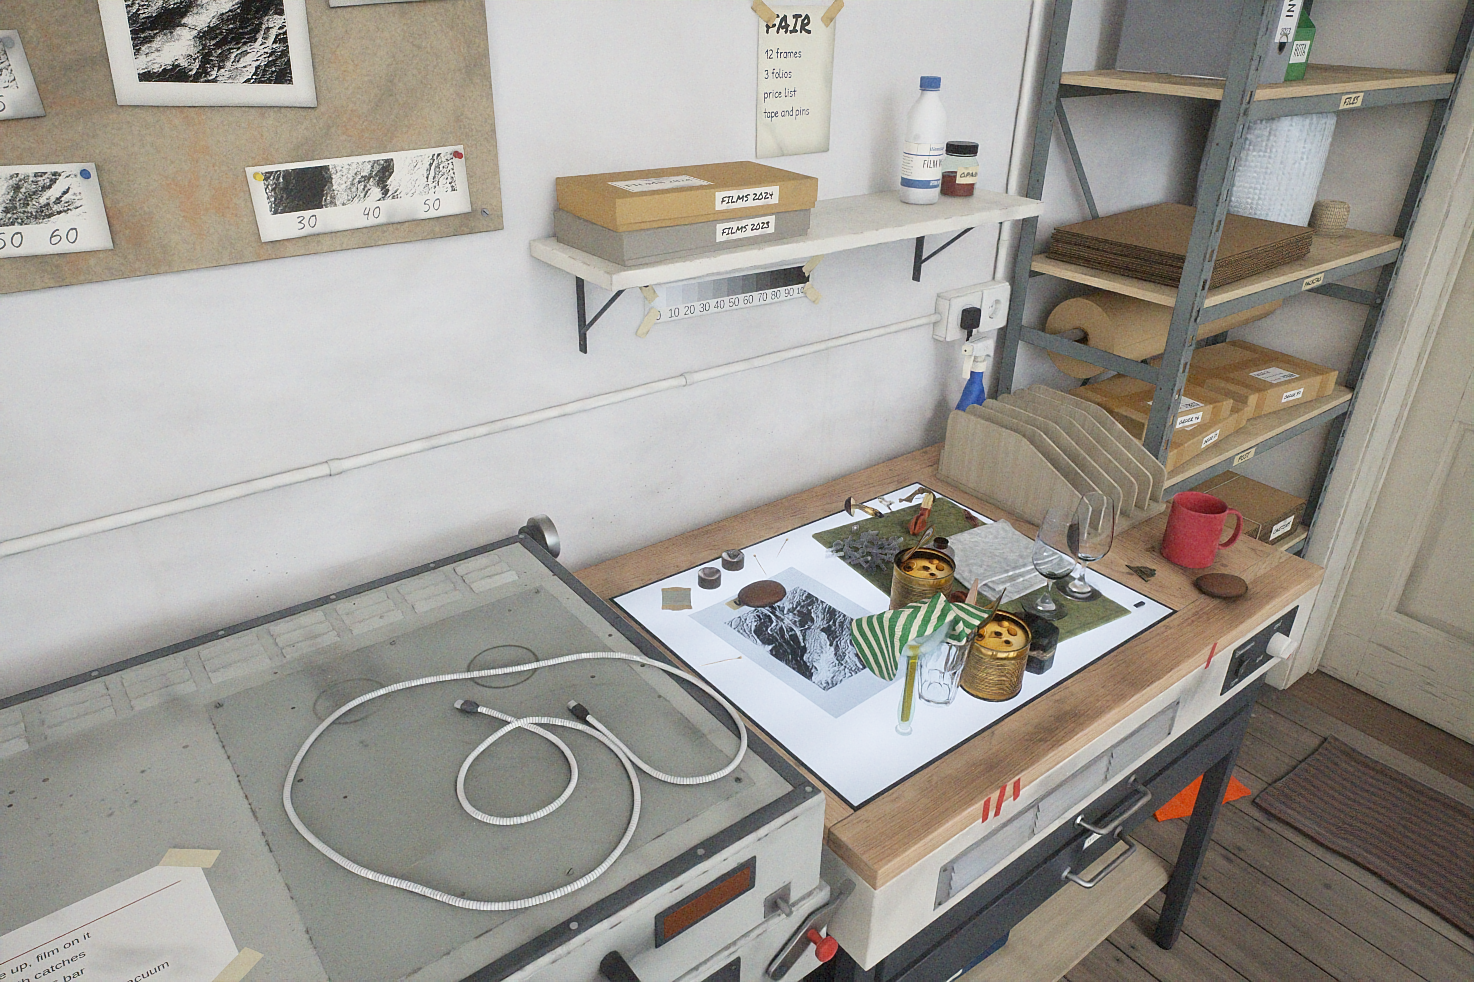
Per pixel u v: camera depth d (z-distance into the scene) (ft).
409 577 4.106
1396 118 7.151
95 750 3.157
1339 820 7.534
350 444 4.171
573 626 3.816
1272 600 4.885
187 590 3.974
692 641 4.471
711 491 5.596
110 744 3.183
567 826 2.914
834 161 5.254
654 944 2.795
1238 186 6.826
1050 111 5.939
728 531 5.374
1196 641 4.560
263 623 3.786
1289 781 7.881
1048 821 4.065
